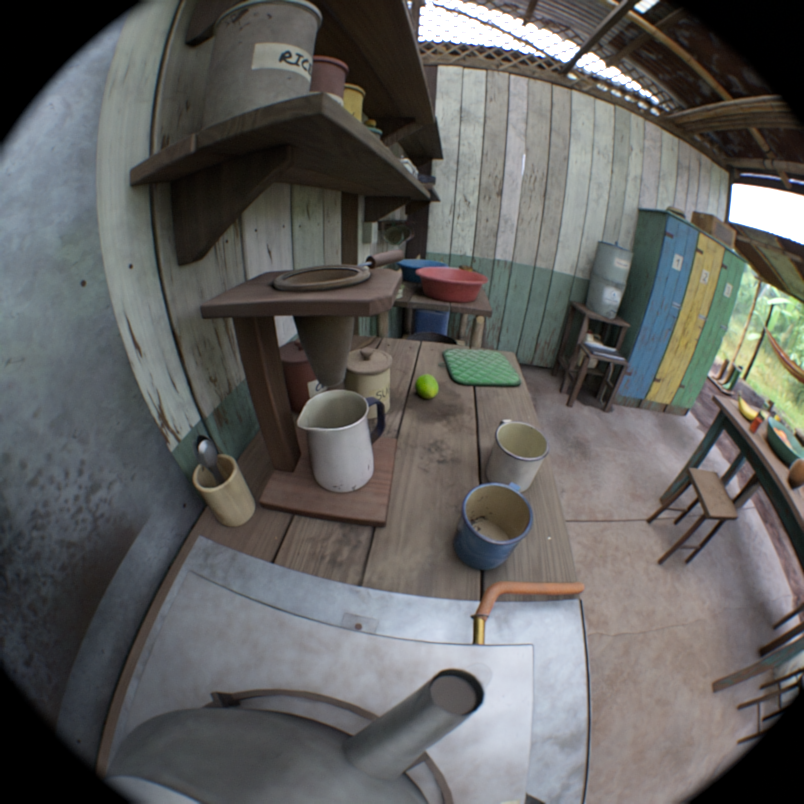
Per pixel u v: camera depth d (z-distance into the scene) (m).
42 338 0.108
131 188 0.157
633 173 1.343
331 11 0.150
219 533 0.346
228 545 0.334
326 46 0.257
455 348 0.869
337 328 0.289
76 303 0.140
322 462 0.379
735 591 0.691
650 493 1.368
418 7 0.741
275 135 0.159
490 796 0.073
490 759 0.106
